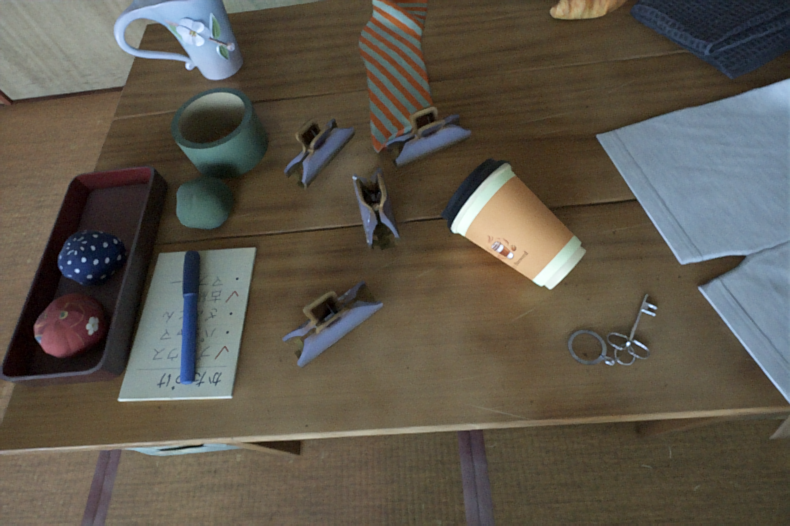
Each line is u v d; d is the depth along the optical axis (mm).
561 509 900
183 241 463
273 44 603
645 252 398
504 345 372
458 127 459
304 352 361
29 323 410
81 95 1716
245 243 451
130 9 480
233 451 1024
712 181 421
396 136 465
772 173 418
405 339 384
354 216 452
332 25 609
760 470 894
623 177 437
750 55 488
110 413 381
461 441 979
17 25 1469
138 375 391
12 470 1058
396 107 517
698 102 474
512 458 953
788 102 453
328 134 463
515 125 487
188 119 493
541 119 487
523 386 354
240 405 372
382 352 381
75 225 478
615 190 433
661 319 368
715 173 425
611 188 434
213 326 406
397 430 351
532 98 503
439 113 508
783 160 424
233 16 645
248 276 427
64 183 1499
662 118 464
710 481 894
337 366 379
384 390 365
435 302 397
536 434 970
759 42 494
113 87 1718
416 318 392
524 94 507
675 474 907
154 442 366
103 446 370
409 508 929
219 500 977
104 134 1595
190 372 377
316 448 1007
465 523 905
